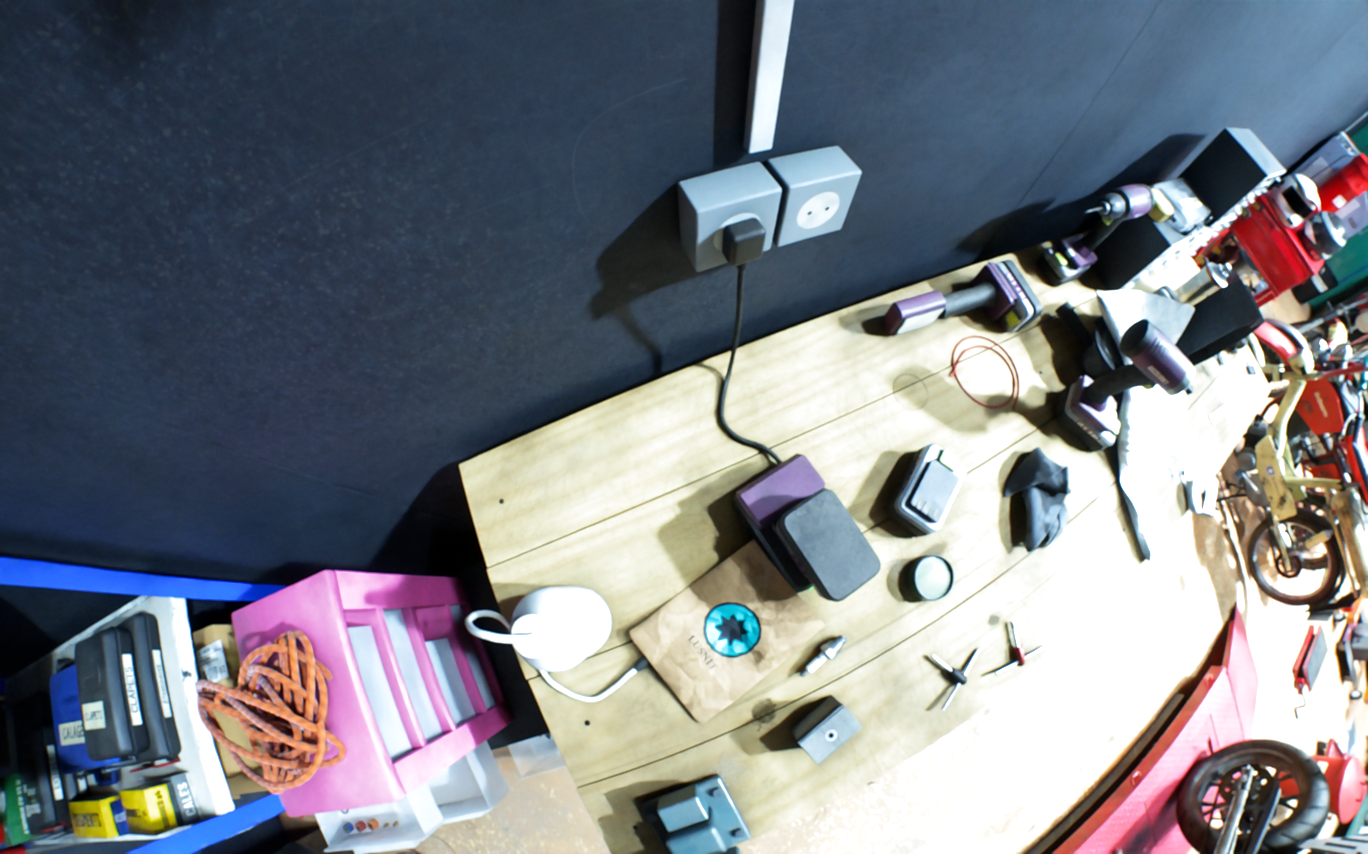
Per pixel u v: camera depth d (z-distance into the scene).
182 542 0.402
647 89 0.261
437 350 0.409
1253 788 0.659
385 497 0.631
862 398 0.634
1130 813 0.954
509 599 0.535
